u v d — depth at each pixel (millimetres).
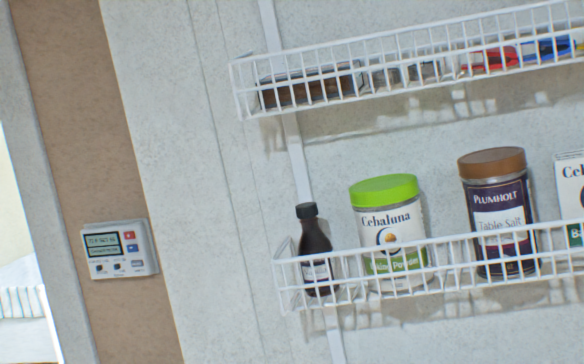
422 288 1331
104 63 1659
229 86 1324
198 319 1402
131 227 1690
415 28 1134
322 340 1376
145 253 1695
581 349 1307
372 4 1259
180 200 1367
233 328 1395
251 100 1318
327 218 1335
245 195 1354
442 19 1247
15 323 4323
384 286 1230
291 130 1302
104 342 1809
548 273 1293
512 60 1139
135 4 1317
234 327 1394
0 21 1700
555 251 1162
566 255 1283
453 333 1336
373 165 1306
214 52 1318
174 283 1397
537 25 1209
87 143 1713
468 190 1197
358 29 1270
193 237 1375
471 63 1195
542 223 1157
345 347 1371
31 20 1694
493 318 1321
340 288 1311
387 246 1199
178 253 1385
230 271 1376
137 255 1699
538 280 1298
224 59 1317
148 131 1353
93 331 1813
